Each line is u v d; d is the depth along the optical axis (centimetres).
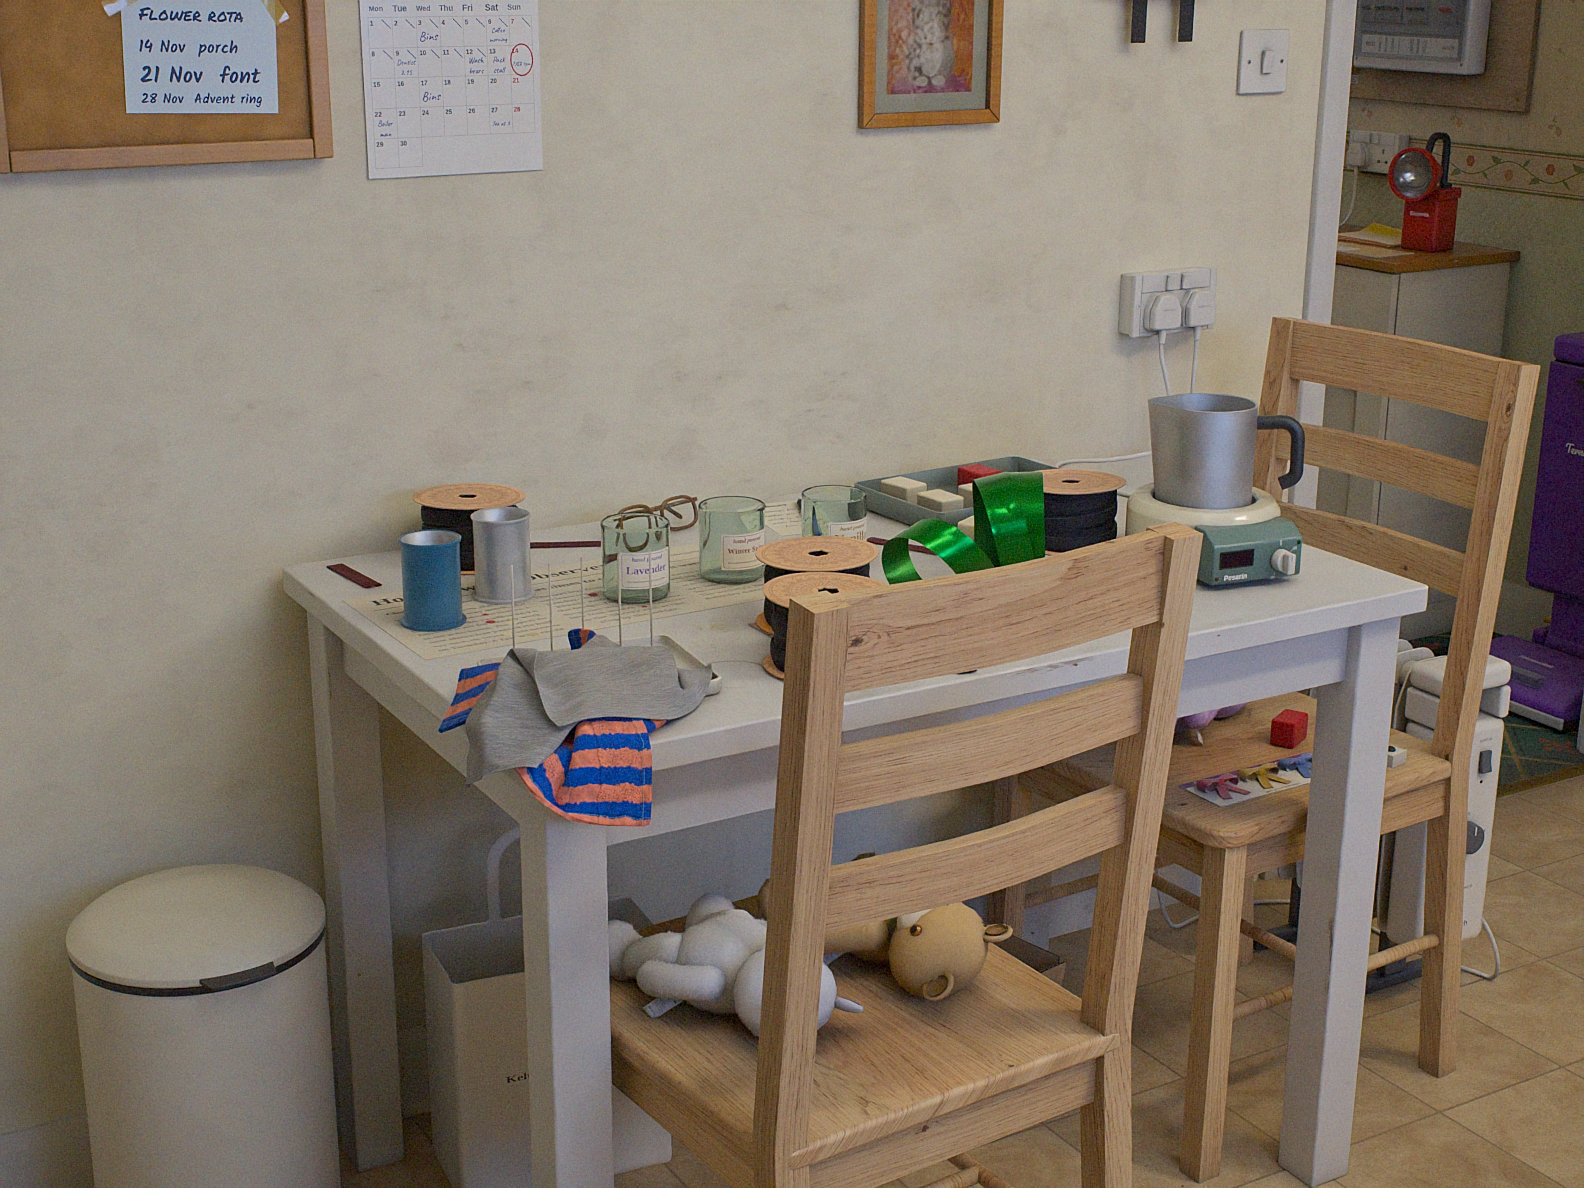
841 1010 201.0
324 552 243.3
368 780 242.6
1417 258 426.9
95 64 215.3
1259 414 285.6
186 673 238.7
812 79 259.4
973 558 222.7
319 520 241.9
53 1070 243.0
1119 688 182.0
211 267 228.2
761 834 285.4
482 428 249.2
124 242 222.9
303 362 236.1
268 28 223.0
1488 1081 277.4
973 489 237.8
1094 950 195.7
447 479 248.7
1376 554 272.9
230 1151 221.7
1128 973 195.4
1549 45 424.8
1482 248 441.3
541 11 239.5
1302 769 258.9
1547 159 429.3
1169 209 293.0
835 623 159.5
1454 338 436.0
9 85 211.7
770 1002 173.0
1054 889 284.7
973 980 206.9
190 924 220.2
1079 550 174.0
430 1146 261.5
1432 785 262.7
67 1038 242.8
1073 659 209.4
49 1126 244.1
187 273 227.1
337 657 236.7
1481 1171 257.0
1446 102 447.4
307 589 231.1
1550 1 423.1
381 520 245.8
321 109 227.4
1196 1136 253.3
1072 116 280.5
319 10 224.6
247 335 232.2
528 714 185.7
